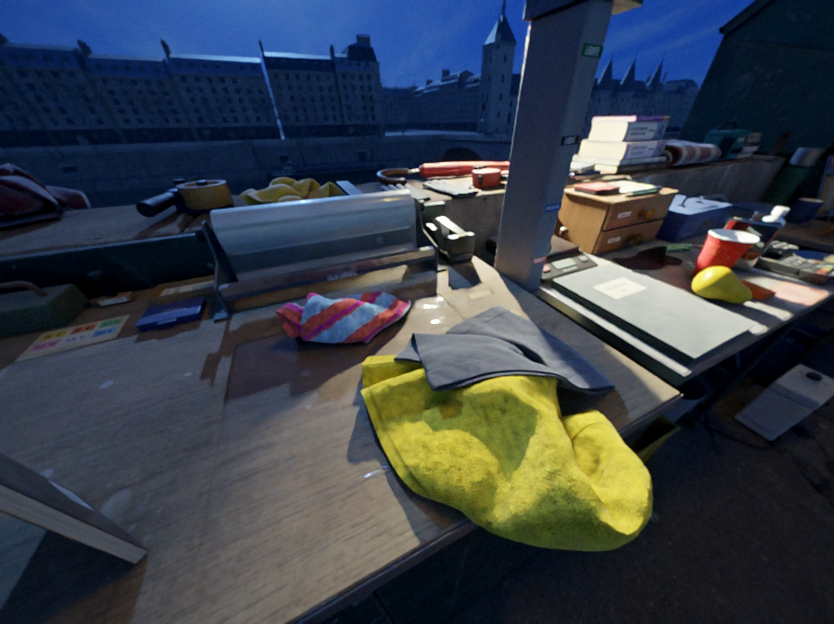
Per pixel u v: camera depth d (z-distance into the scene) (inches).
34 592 7.30
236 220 17.32
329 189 29.14
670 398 12.11
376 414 10.97
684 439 43.03
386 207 20.68
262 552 7.92
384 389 11.44
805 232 44.75
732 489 37.16
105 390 12.87
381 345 15.20
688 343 17.33
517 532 7.40
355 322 15.04
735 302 21.84
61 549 8.04
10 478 5.86
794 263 25.65
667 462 40.19
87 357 14.73
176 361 14.39
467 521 8.55
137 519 8.63
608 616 27.82
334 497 9.06
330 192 29.40
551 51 13.76
